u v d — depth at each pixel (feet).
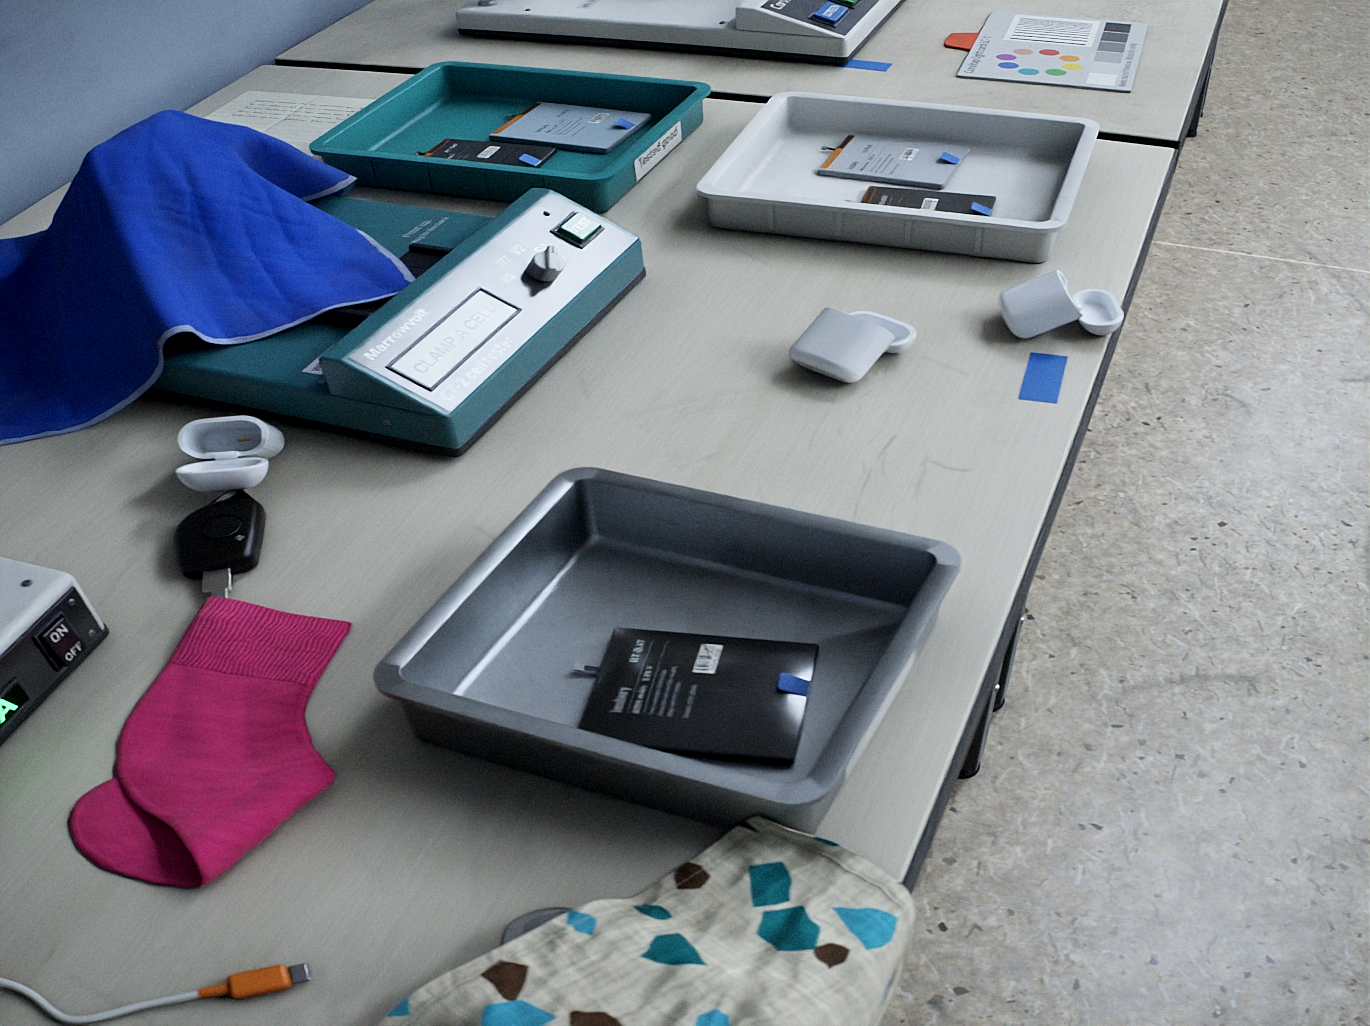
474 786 1.820
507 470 2.337
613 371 2.552
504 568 1.955
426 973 1.599
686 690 1.891
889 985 1.635
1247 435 6.745
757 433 2.394
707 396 2.482
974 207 2.921
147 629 2.064
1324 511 6.288
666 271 2.825
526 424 2.435
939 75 3.580
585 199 2.998
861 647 1.982
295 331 2.497
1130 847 4.903
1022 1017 4.389
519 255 2.561
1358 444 6.665
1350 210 8.517
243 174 2.546
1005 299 2.589
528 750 1.771
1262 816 4.980
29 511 2.293
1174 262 8.043
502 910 1.667
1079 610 5.850
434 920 1.657
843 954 1.589
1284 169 8.969
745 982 1.537
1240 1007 4.371
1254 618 5.774
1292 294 7.746
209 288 2.485
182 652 2.001
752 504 2.015
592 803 1.793
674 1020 1.492
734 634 2.010
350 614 2.079
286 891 1.693
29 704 1.904
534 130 3.316
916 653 1.945
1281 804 5.017
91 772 1.848
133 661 2.013
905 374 2.517
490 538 2.204
